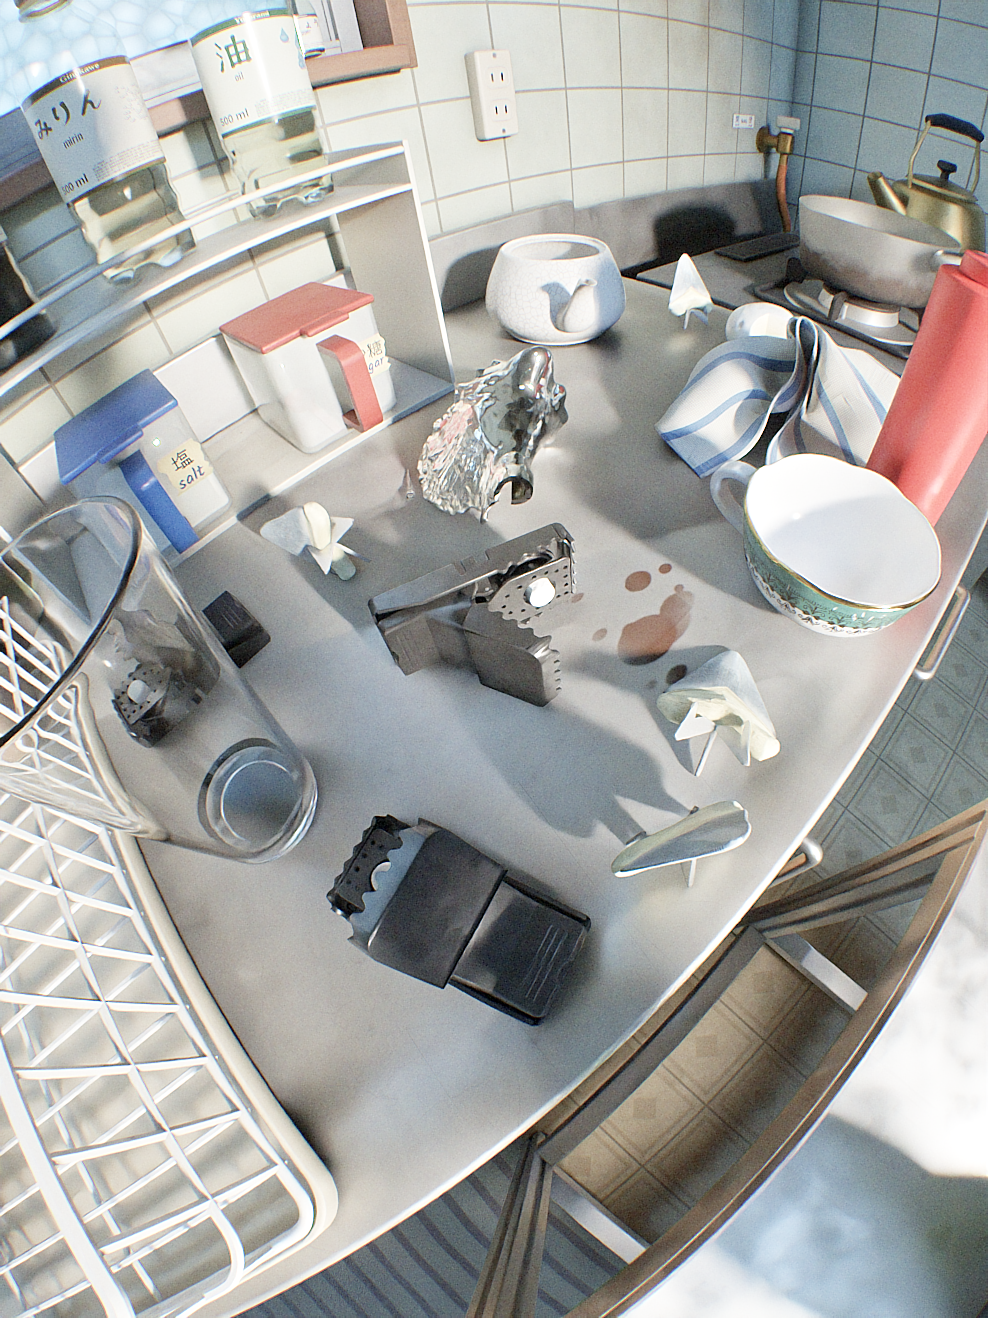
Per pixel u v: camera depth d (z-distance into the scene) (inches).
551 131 16.63
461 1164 5.75
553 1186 22.18
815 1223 6.52
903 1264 5.39
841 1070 8.79
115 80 5.25
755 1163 8.30
